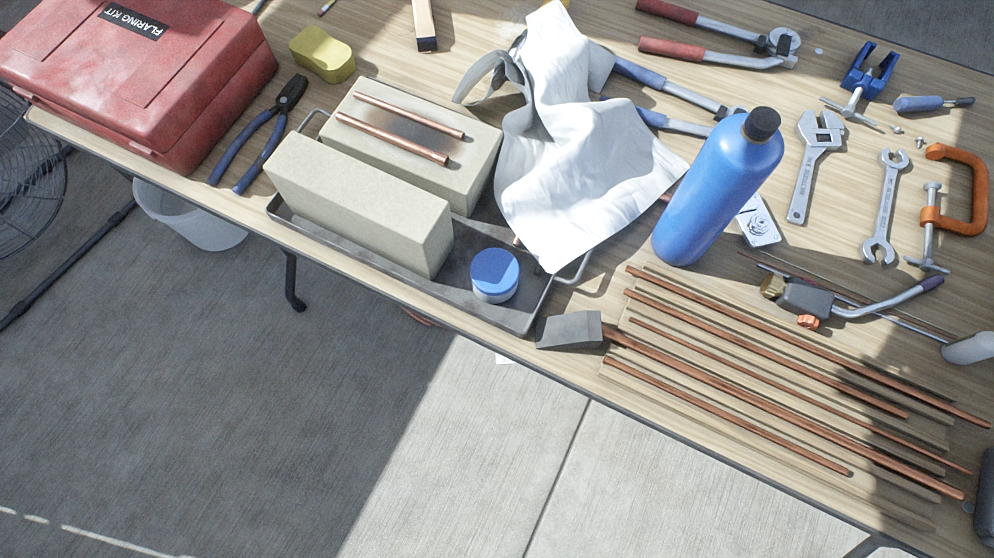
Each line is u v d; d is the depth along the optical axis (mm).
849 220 764
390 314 1493
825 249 747
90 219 1607
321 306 1502
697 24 894
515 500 1311
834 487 622
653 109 839
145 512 1302
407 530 1286
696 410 645
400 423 1381
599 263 739
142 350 1455
